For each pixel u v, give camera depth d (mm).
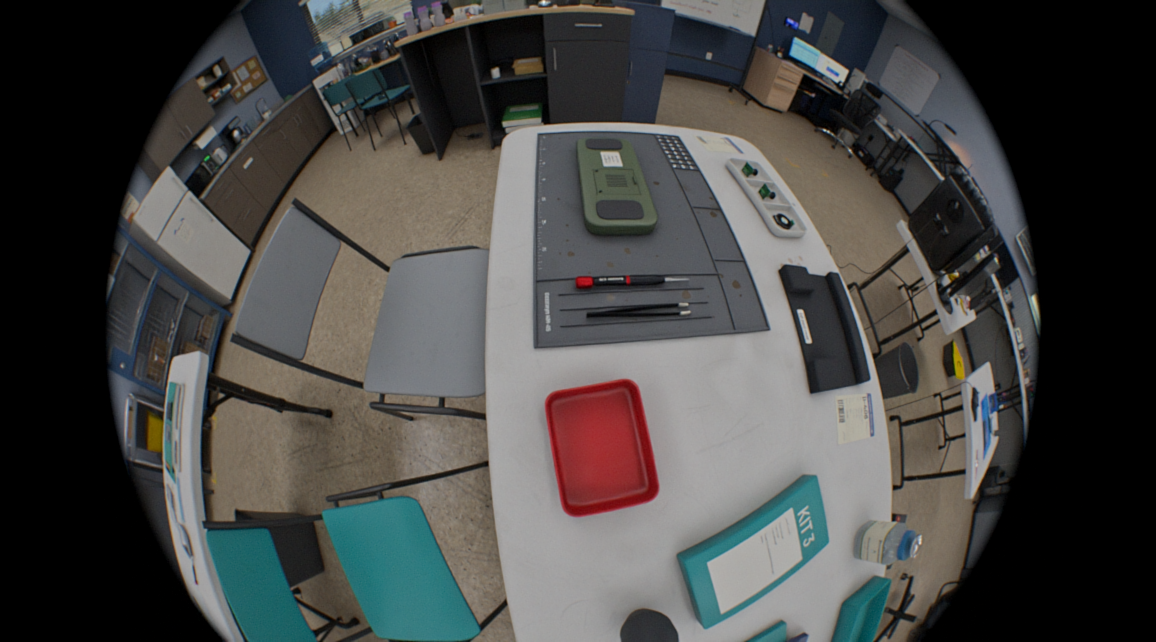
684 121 1849
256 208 1366
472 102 1630
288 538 524
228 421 856
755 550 185
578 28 891
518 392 284
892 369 782
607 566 211
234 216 1098
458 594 392
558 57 1058
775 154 1753
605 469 250
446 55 1198
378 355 596
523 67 1145
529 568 211
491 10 747
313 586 564
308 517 386
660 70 1272
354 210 1483
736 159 430
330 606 534
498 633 618
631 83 1384
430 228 1350
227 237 1057
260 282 335
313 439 899
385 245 1321
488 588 711
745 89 2397
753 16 1205
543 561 214
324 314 1160
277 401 678
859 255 1326
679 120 1851
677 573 203
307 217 443
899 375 729
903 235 658
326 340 1100
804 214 402
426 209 1415
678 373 289
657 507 235
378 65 1397
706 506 232
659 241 355
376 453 904
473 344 611
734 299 321
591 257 345
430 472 889
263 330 337
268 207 1533
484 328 631
